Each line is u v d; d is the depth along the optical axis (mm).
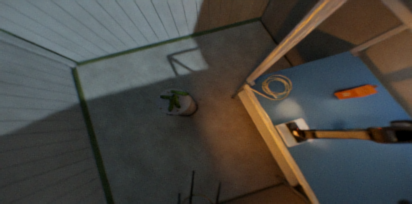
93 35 1447
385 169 845
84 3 1115
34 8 1051
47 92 1361
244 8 1675
